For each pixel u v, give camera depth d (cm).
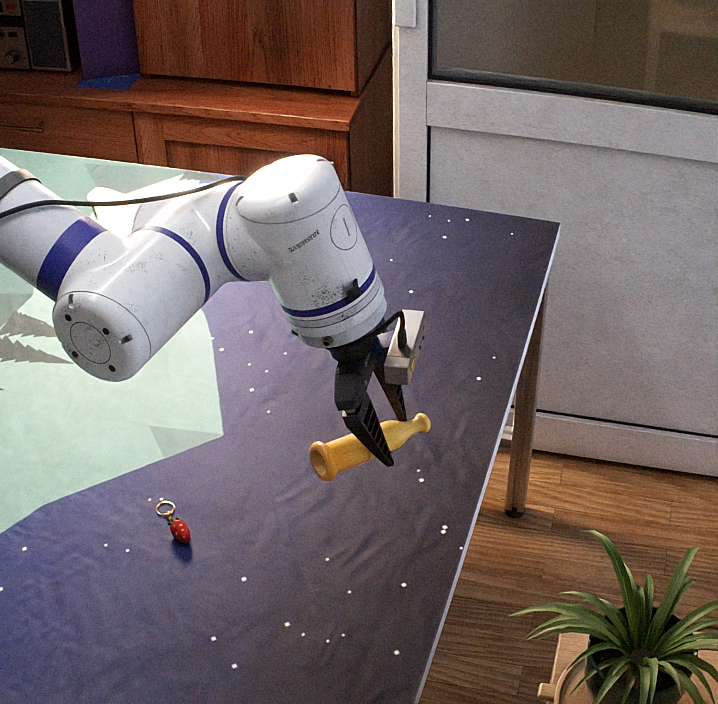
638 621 136.8
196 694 137.7
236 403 176.7
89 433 172.4
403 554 153.8
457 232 208.9
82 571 152.5
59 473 166.3
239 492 163.0
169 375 181.8
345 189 269.6
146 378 181.4
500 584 239.0
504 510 254.4
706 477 259.5
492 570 241.9
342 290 116.6
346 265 115.8
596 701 124.9
